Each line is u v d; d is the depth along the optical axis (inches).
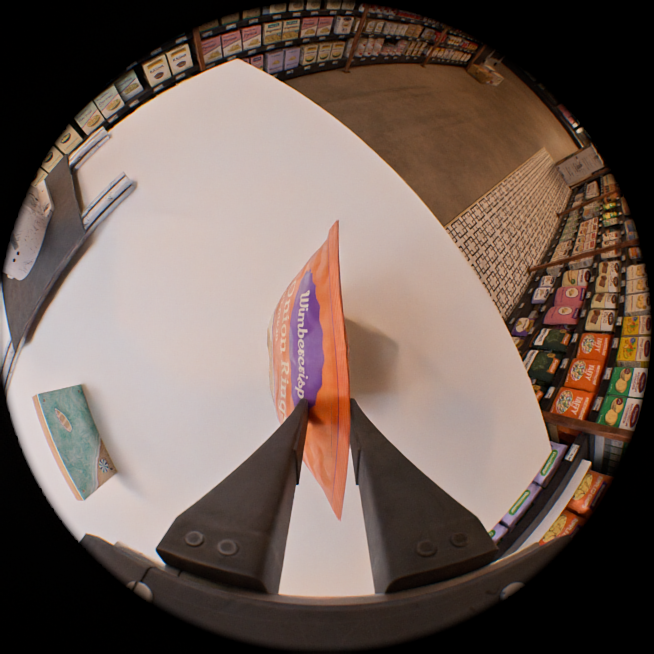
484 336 13.46
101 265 9.92
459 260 13.37
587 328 27.86
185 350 10.73
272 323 8.38
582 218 51.32
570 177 68.48
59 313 9.16
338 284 4.64
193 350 10.80
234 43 26.34
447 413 12.82
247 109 11.63
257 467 2.66
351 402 5.21
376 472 2.58
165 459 10.17
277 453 3.04
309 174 12.08
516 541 13.53
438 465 12.64
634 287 18.29
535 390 31.71
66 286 9.32
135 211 10.37
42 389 8.47
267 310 11.46
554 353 33.25
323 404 5.20
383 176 12.81
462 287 13.30
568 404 22.47
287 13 21.68
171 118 10.71
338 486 4.56
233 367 11.09
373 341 12.22
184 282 10.84
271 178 11.73
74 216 8.24
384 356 12.29
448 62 61.10
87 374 9.51
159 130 10.57
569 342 31.72
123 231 10.22
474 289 13.47
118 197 9.70
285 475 2.59
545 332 38.12
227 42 25.03
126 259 10.26
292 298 6.43
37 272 7.55
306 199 11.99
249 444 11.02
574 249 46.04
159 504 9.81
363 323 12.18
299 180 11.97
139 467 9.81
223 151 11.33
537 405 14.43
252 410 11.14
